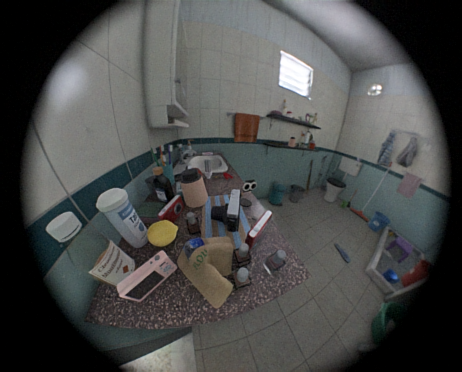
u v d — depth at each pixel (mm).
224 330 368
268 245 226
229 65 712
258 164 1370
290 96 1011
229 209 234
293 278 154
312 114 1108
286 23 515
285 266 178
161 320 81
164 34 190
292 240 1013
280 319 413
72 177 85
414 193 513
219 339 319
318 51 729
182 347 248
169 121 646
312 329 315
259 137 1186
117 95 166
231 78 785
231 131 1063
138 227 176
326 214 1361
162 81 296
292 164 1557
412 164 523
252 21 487
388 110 672
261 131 1154
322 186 2052
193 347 261
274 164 1449
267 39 617
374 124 933
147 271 108
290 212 1427
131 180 268
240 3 357
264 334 343
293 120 1015
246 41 603
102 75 101
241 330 371
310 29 549
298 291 565
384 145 835
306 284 601
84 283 62
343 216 1291
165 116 374
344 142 1530
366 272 515
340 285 519
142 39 167
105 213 118
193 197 303
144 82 271
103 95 123
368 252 693
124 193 149
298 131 1290
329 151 1713
